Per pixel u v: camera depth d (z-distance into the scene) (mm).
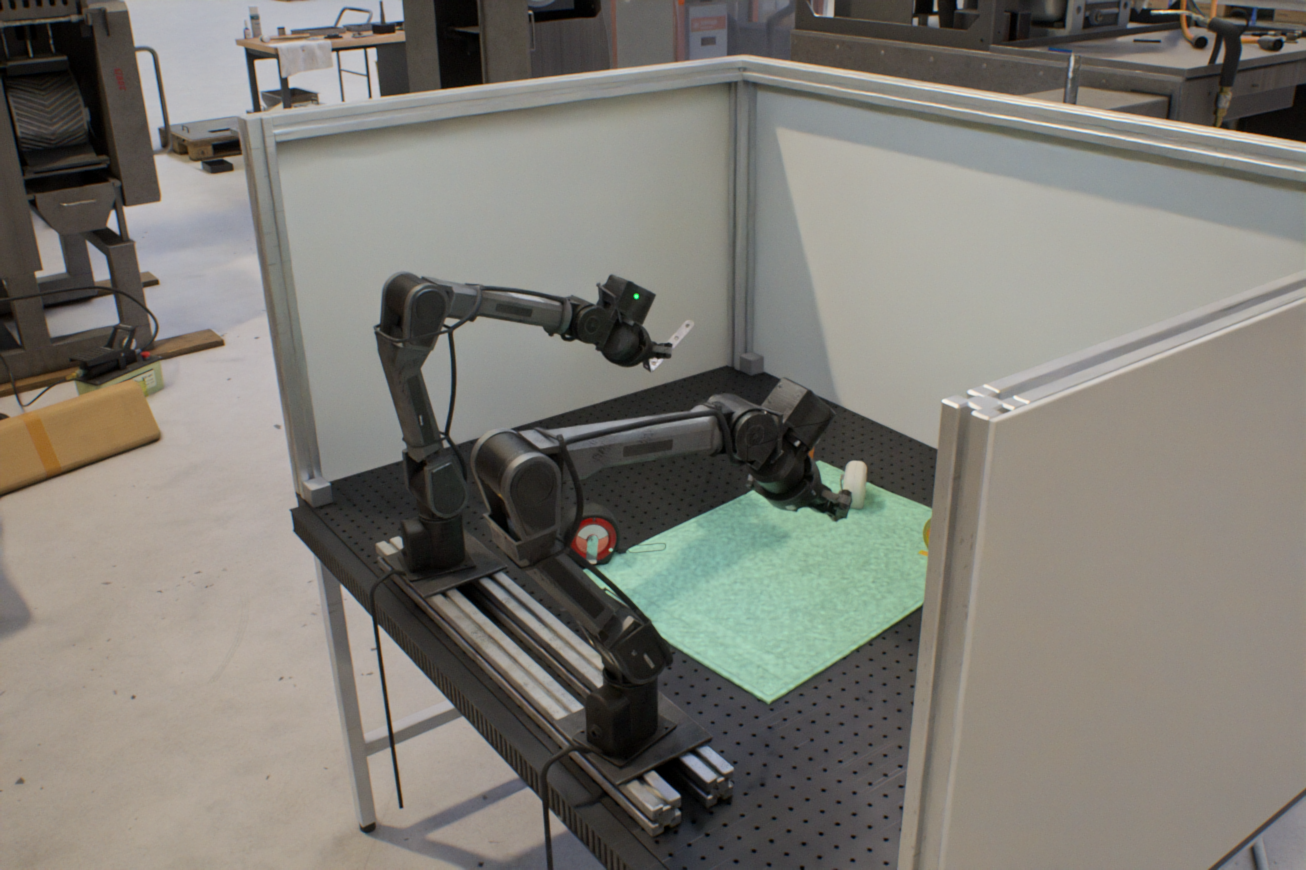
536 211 2192
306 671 2892
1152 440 866
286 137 1835
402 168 2008
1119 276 1796
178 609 3150
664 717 1426
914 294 2152
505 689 1554
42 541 3492
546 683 1508
